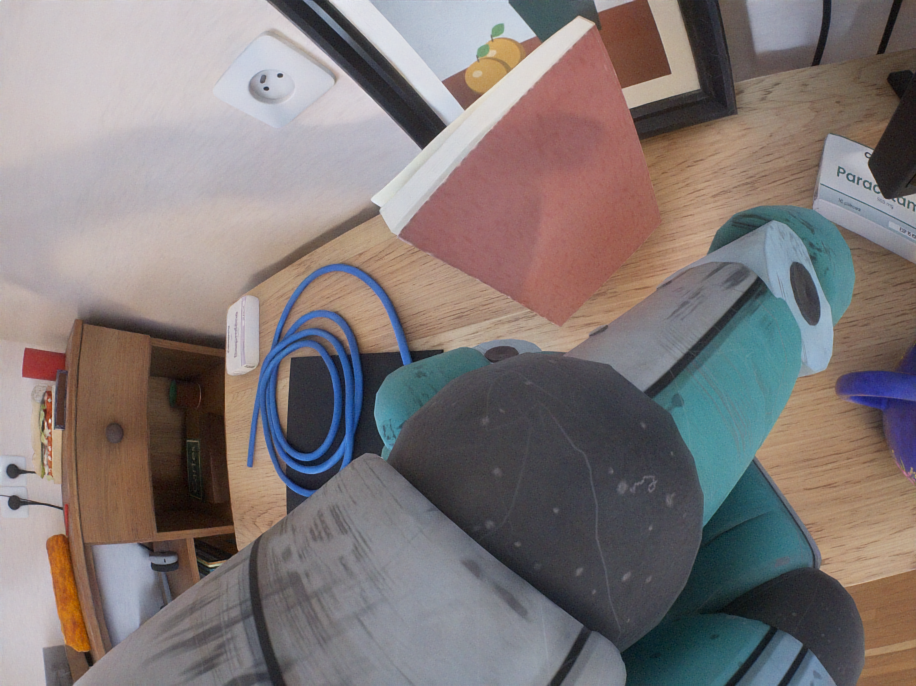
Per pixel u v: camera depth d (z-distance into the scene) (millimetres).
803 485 180
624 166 179
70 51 151
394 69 230
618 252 248
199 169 337
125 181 313
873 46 173
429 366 80
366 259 404
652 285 253
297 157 361
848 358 173
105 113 222
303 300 455
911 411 104
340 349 392
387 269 386
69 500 461
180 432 999
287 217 464
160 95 231
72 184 281
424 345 349
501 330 312
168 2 155
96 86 192
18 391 621
